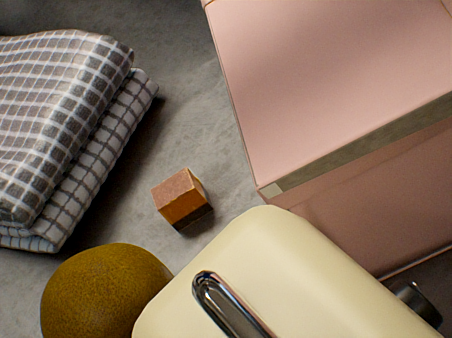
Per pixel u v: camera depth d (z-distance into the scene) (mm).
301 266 315
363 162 406
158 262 500
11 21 824
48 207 592
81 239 611
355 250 454
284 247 323
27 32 799
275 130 420
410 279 471
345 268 311
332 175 408
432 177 425
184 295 331
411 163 415
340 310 296
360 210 433
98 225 611
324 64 429
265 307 310
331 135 402
